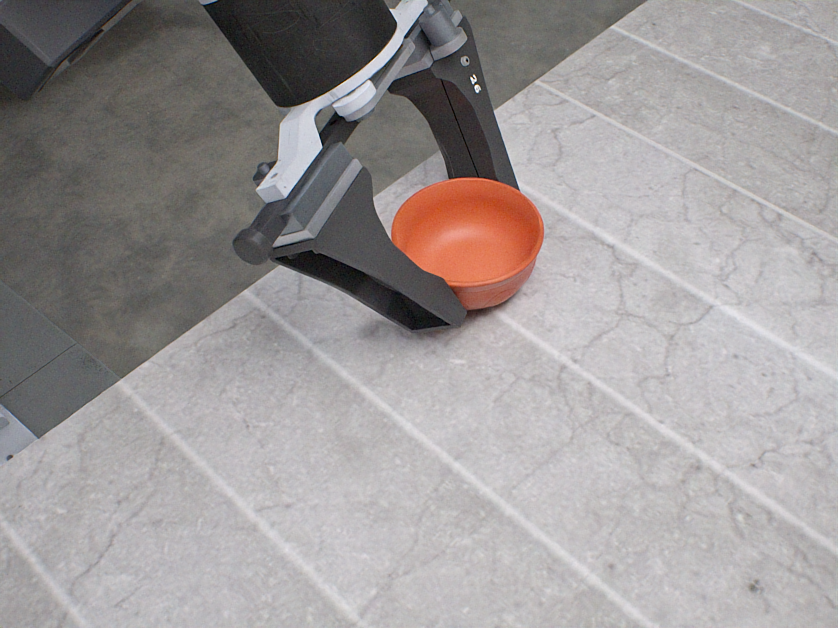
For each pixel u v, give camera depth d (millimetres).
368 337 394
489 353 386
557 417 365
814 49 504
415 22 384
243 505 347
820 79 488
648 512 337
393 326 397
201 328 401
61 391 778
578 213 434
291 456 359
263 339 396
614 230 426
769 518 334
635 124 472
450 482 349
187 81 1814
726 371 375
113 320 1440
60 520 346
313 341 394
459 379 378
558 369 379
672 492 342
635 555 327
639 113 477
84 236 1558
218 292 1466
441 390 375
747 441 354
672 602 316
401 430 364
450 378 379
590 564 326
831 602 314
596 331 390
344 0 315
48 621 322
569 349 385
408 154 1650
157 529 342
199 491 351
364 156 1652
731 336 385
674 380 373
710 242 419
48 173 1663
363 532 338
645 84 492
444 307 363
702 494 341
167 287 1478
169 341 1408
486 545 332
